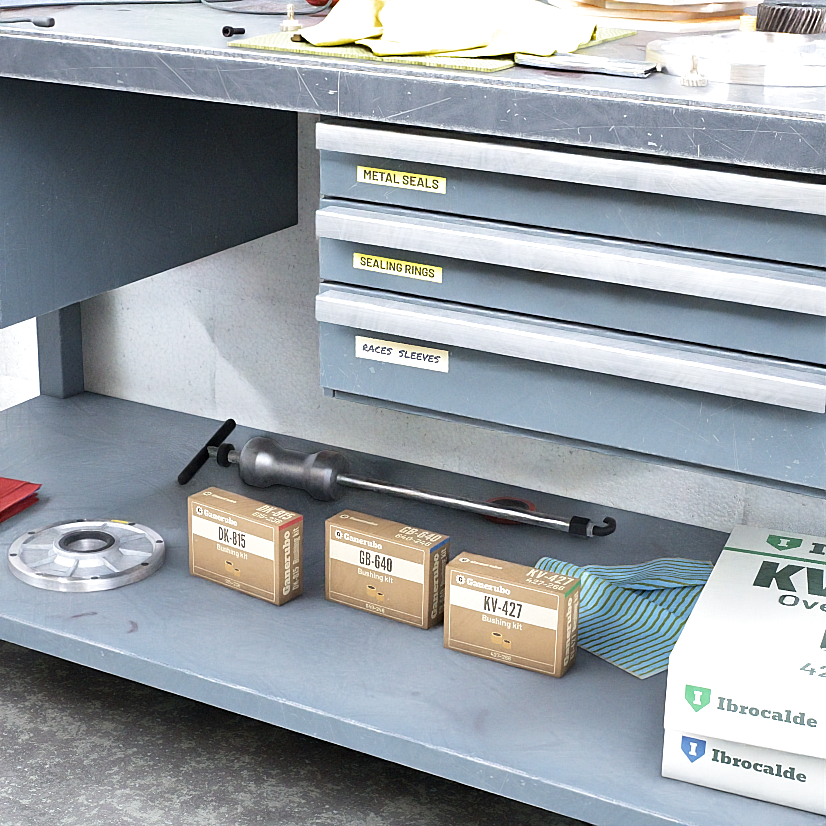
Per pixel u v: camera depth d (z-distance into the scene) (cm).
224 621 192.2
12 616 192.2
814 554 176.0
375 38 147.4
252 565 196.5
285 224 217.1
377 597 193.3
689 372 134.7
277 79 144.5
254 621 192.3
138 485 229.3
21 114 171.2
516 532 217.2
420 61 139.8
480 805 198.3
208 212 202.1
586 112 131.8
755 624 160.6
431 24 144.8
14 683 223.1
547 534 216.8
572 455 229.3
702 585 203.3
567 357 139.6
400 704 175.4
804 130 124.0
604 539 215.7
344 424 246.1
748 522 219.5
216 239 204.5
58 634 188.6
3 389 277.1
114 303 260.7
